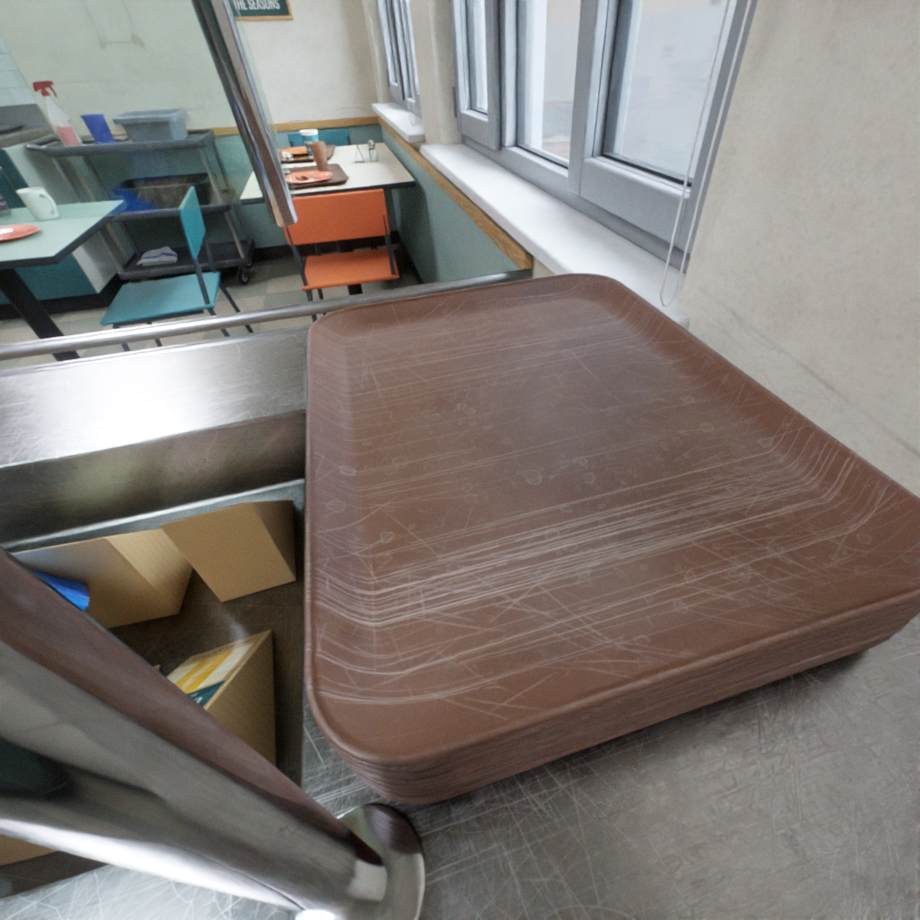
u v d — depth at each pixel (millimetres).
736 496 302
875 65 325
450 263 1882
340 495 310
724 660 208
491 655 230
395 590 260
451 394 403
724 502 298
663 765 244
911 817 226
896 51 312
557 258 734
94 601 399
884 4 313
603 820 228
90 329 2770
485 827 228
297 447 529
